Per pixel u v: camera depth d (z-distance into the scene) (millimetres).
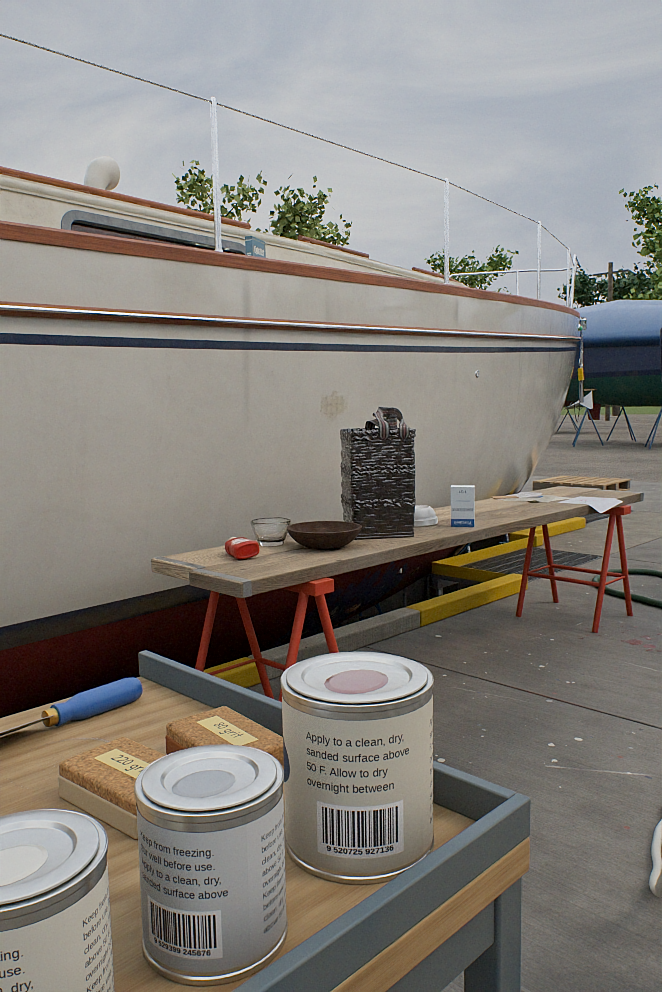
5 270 2210
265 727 761
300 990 403
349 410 3395
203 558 2441
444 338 3955
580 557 5544
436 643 3612
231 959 428
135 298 2526
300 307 3094
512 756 2446
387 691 519
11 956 343
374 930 444
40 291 2290
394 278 3560
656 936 1614
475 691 3002
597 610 3738
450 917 499
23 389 2278
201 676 834
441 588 5119
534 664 3298
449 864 494
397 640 3669
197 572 2235
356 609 4699
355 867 514
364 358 3433
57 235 2311
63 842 393
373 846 512
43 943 349
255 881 432
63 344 2355
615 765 2372
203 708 822
